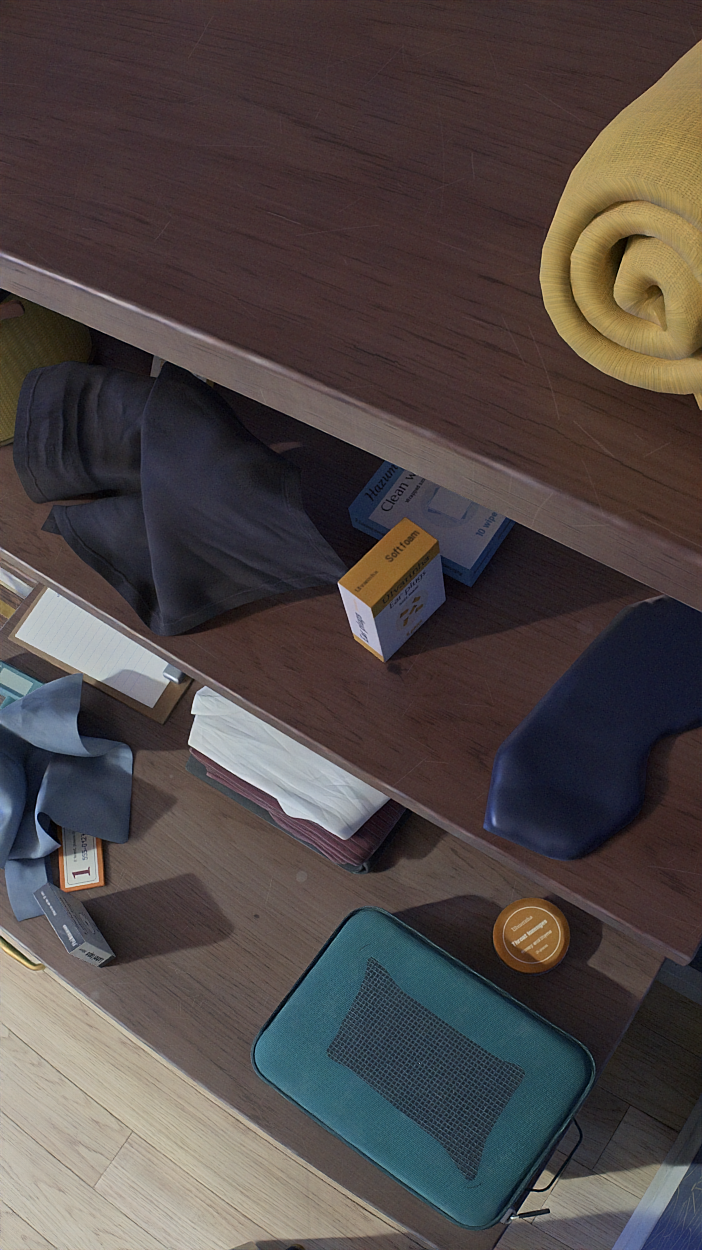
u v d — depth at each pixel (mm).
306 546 587
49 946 1027
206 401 599
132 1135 1653
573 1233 1501
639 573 247
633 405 251
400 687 617
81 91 349
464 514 642
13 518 713
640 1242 1358
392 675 621
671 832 556
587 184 206
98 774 1100
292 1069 885
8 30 381
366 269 284
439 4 348
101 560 683
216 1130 1645
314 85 331
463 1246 849
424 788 586
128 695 1150
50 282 305
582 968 958
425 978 912
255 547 603
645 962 952
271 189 306
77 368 623
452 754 593
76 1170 1632
